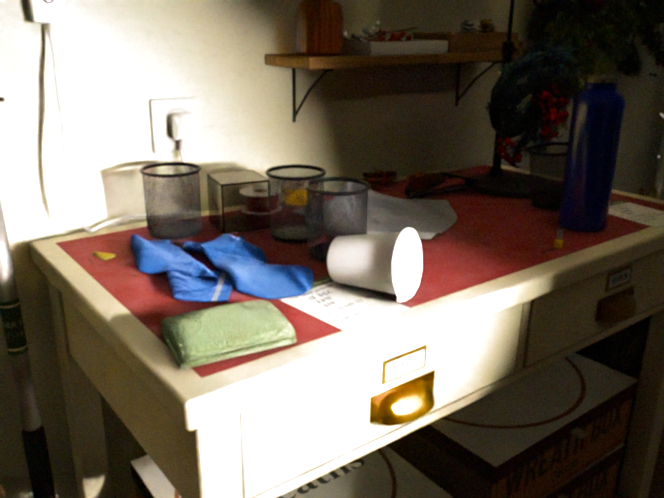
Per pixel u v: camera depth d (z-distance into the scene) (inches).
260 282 31.13
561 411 44.08
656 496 54.27
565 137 67.71
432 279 32.28
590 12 55.91
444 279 32.30
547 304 35.26
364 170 52.21
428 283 31.79
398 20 50.12
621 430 48.90
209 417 22.44
